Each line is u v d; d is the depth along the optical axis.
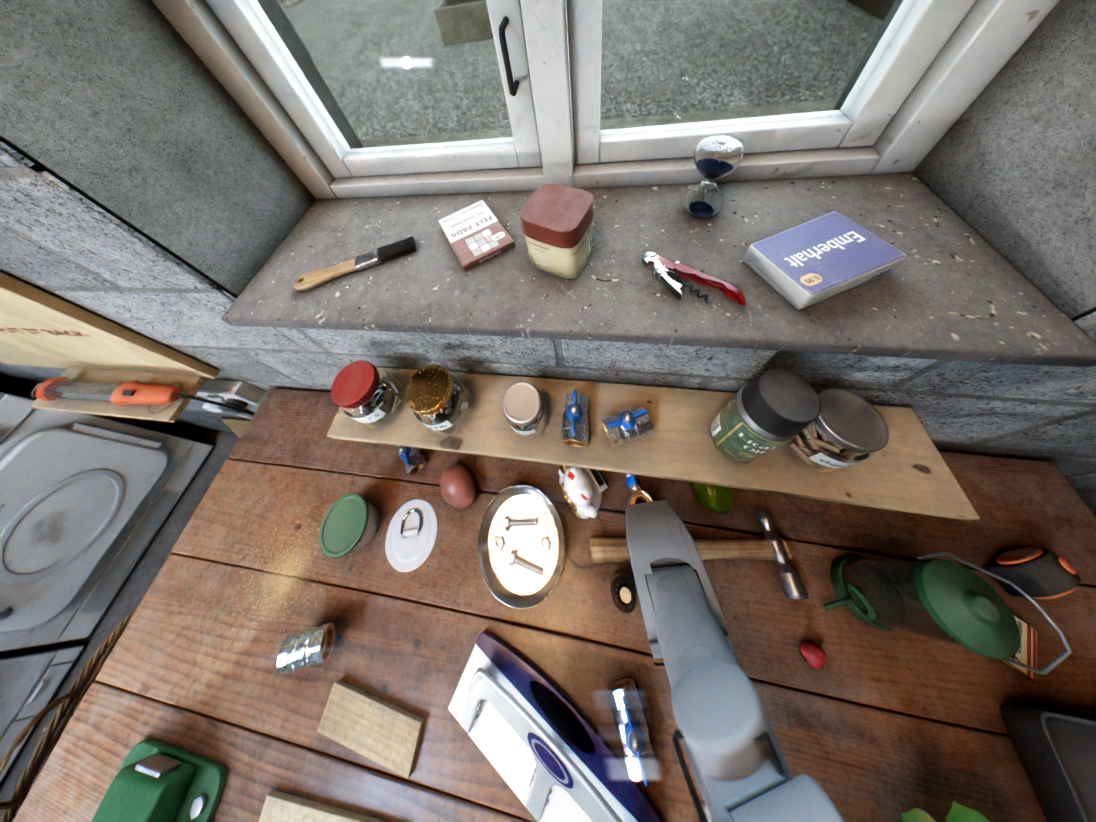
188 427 1.751
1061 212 0.345
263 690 0.548
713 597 0.379
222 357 0.763
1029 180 0.369
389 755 0.479
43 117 0.357
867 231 0.396
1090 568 0.505
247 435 0.823
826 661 0.485
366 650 0.558
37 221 0.420
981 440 0.575
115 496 1.313
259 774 0.496
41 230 0.435
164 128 0.454
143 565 1.411
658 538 0.431
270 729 0.521
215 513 0.724
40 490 1.142
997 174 0.396
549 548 0.588
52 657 1.186
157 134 0.447
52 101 0.363
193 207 0.483
